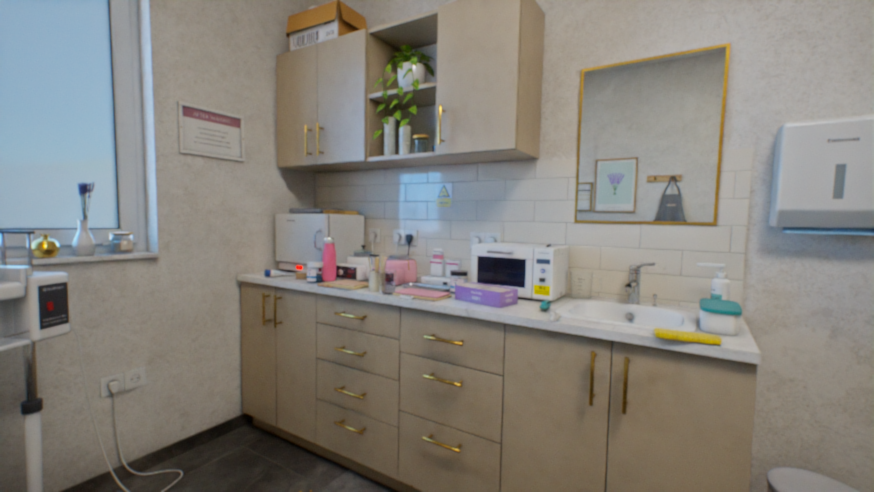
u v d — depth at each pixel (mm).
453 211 2148
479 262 1837
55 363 1657
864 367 1369
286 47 2470
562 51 1825
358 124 2068
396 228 2354
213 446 2149
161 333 1975
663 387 1187
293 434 2189
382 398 1758
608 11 1719
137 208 1949
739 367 1091
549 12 1846
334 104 2149
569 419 1336
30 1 1618
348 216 2322
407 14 2251
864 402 1373
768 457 1513
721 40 1523
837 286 1392
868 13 1325
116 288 1812
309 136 2261
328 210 2251
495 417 1477
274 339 2131
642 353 1212
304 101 2268
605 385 1271
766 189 1476
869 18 1324
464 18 1727
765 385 1506
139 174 1948
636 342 1200
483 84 1696
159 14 1897
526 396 1411
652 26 1637
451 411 1576
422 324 1627
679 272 1621
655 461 1209
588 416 1304
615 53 1712
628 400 1239
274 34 2398
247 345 2259
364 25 2298
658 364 1191
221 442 2188
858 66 1341
